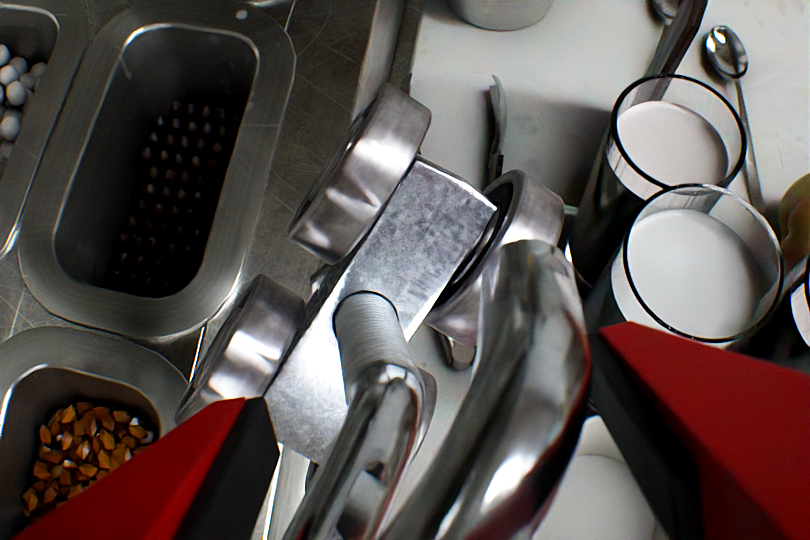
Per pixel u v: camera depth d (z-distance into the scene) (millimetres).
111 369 324
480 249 137
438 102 528
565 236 492
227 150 444
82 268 373
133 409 348
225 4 416
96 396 343
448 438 56
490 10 539
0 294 337
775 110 548
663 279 345
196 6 414
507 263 76
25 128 374
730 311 340
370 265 134
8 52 420
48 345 325
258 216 367
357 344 110
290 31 415
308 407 134
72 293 338
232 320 137
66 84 387
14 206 354
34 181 364
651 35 568
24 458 323
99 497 56
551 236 134
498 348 61
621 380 67
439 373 448
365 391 94
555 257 78
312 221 128
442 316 135
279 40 409
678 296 342
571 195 505
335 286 133
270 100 391
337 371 135
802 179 468
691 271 348
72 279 344
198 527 53
